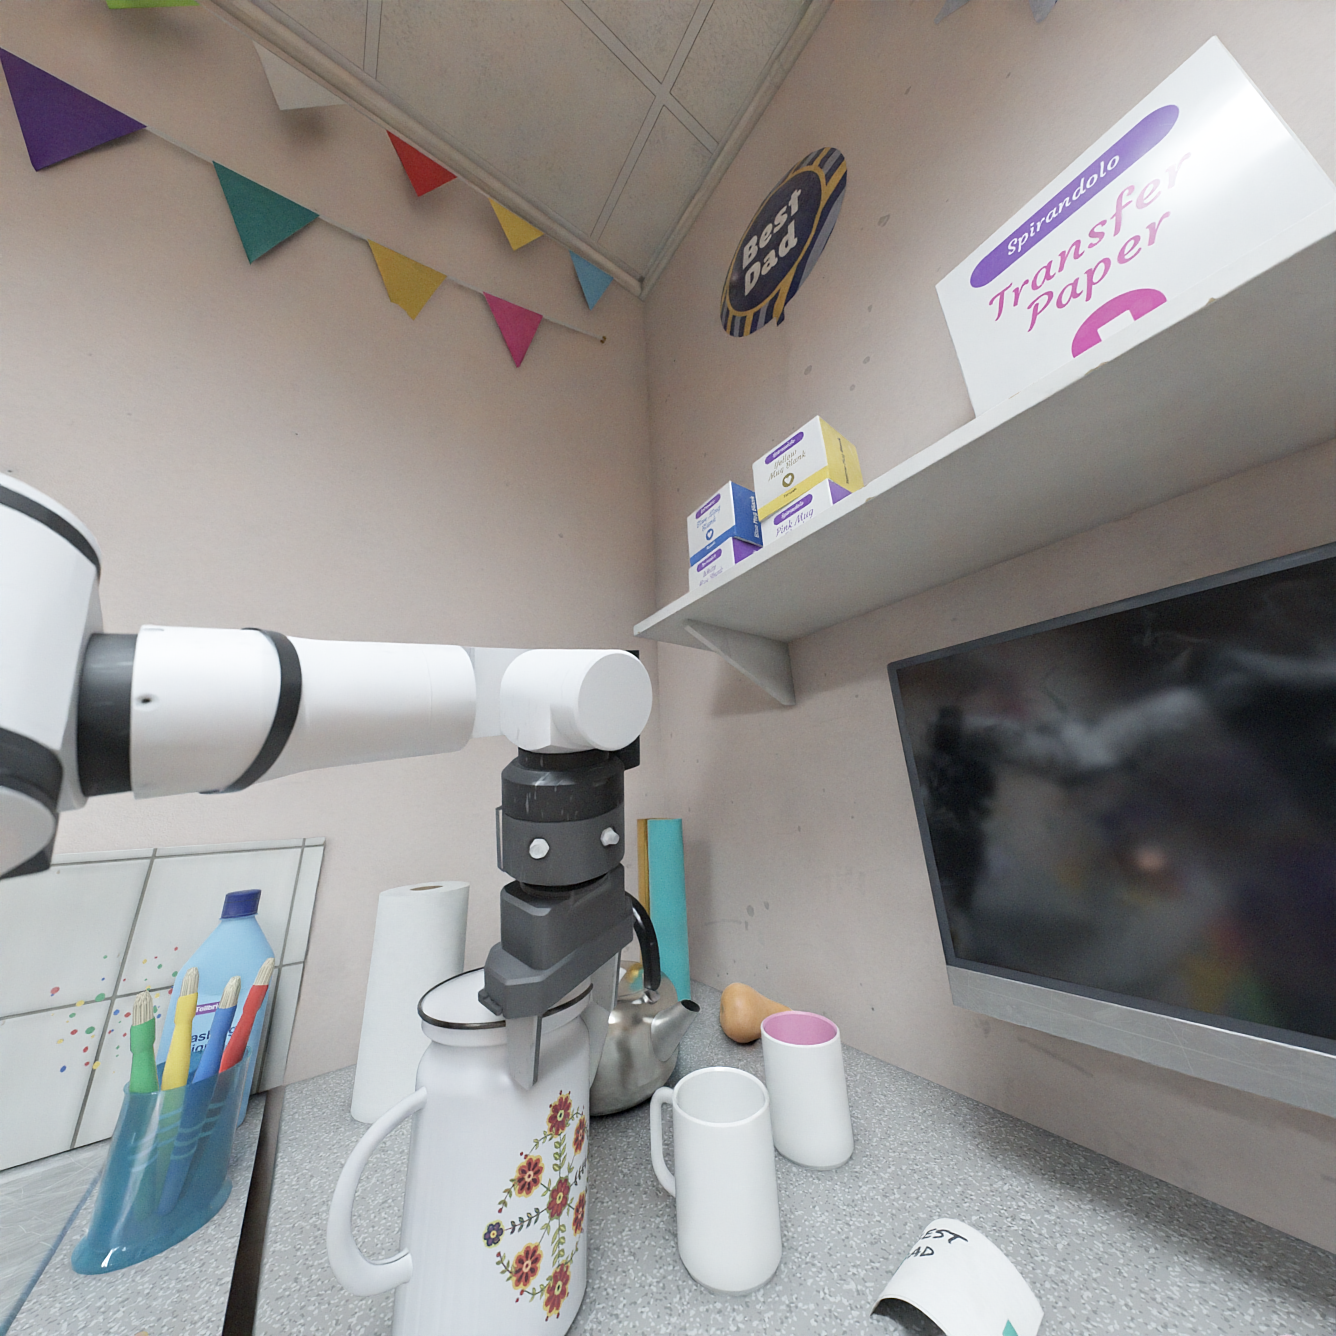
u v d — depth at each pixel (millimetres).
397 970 554
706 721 968
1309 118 415
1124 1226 352
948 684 443
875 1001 608
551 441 1146
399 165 1106
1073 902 348
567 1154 321
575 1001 348
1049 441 365
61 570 162
